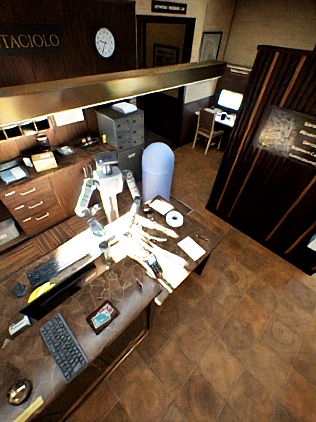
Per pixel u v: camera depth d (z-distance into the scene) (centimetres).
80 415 152.7
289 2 302.8
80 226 285.5
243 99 201.9
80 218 296.4
